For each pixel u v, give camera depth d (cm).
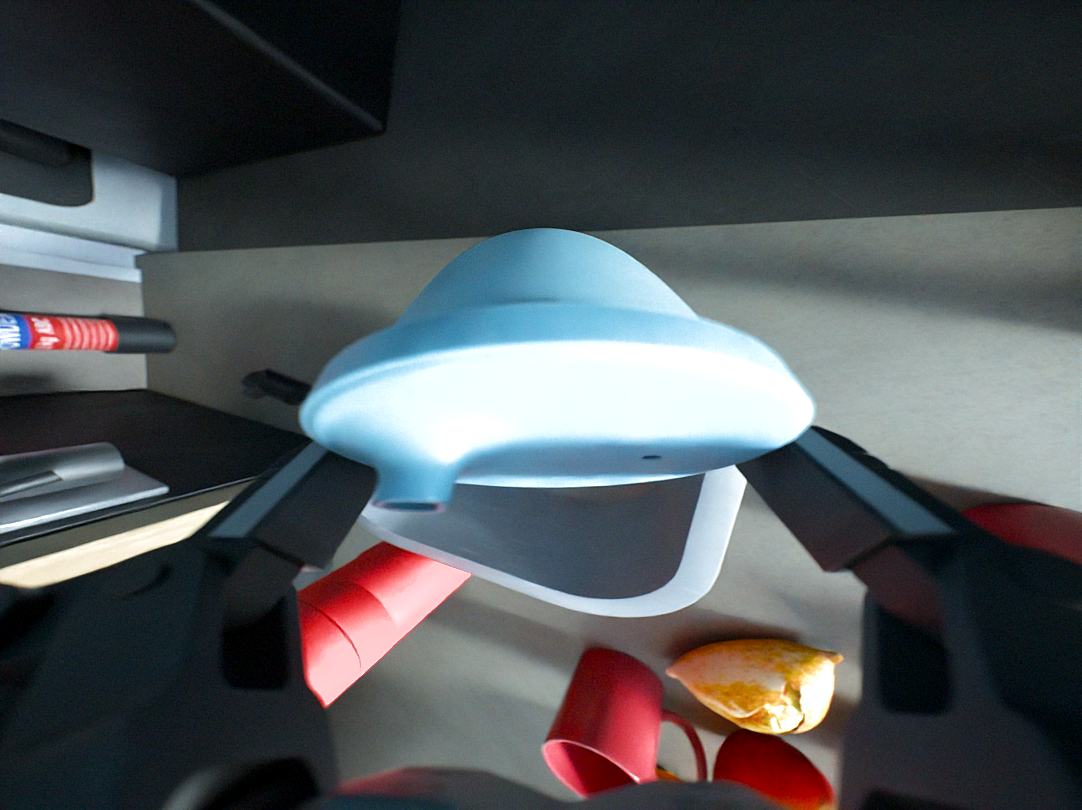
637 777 25.2
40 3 24.8
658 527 25.2
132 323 60.1
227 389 59.3
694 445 5.6
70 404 56.9
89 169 59.7
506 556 26.1
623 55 27.5
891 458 24.1
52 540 24.4
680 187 27.1
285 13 27.5
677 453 6.1
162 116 37.8
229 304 55.4
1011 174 20.1
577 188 30.4
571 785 27.8
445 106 34.6
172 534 28.5
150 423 51.0
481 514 31.5
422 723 49.8
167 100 34.9
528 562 25.5
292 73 29.6
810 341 25.0
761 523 28.0
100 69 31.2
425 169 36.6
